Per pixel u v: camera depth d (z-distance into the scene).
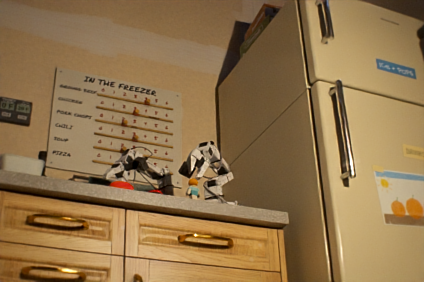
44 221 1.695
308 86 2.138
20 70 2.548
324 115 2.016
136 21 2.926
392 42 2.345
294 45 2.268
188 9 3.100
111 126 2.595
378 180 1.983
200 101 2.866
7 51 2.563
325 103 2.042
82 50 2.723
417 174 2.072
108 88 2.674
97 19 2.836
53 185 1.710
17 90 2.501
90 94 2.623
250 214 1.937
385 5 3.816
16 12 2.669
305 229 1.982
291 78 2.246
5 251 1.610
